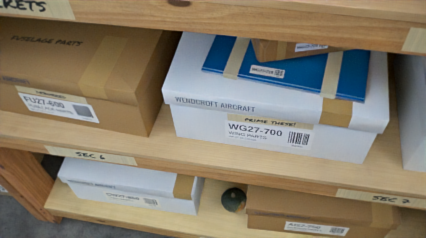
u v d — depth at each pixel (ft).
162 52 2.637
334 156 2.526
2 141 2.906
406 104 2.579
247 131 2.495
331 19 1.487
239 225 3.782
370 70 2.305
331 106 2.174
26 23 2.684
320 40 1.580
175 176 3.533
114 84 2.337
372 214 3.250
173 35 2.851
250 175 2.612
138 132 2.698
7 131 2.815
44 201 3.989
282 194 3.390
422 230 3.664
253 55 2.364
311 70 2.279
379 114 2.131
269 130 2.437
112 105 2.499
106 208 3.942
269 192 3.406
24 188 3.640
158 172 3.563
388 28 1.470
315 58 2.329
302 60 2.324
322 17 1.488
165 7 1.591
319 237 3.680
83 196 3.954
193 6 1.561
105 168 3.611
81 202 3.990
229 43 2.429
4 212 4.465
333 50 2.319
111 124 2.697
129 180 3.533
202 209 3.890
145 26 1.697
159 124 2.784
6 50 2.547
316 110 2.166
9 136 2.807
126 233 4.267
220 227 3.780
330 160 2.564
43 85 2.466
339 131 2.304
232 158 2.607
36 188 3.820
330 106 2.175
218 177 2.720
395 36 1.493
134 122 2.603
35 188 3.803
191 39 2.515
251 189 3.429
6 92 2.686
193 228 3.787
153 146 2.686
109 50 2.495
